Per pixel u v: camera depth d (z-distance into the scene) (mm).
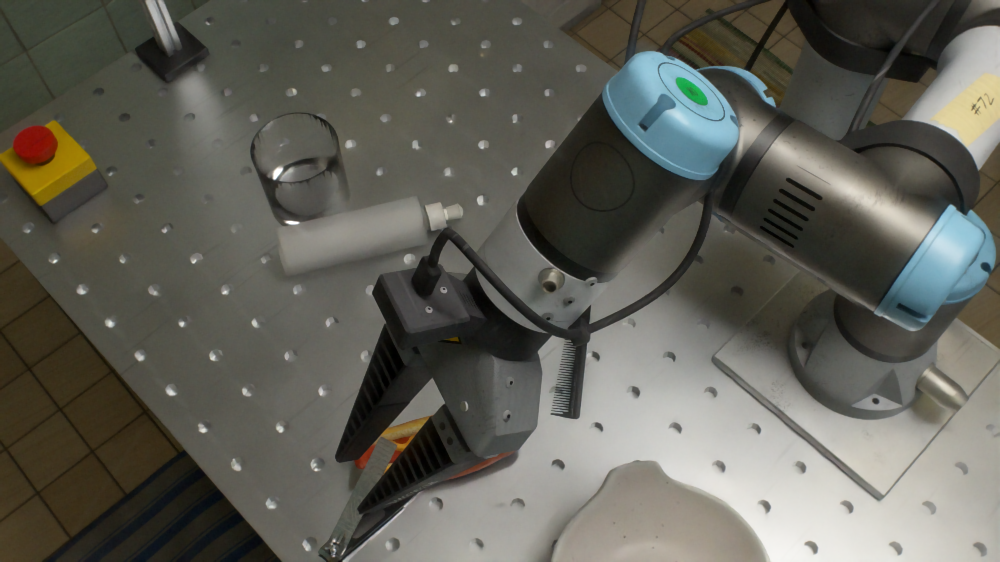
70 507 1615
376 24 1176
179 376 954
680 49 2080
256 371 956
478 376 530
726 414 929
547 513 885
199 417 933
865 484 886
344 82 1132
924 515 880
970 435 917
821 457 908
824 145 501
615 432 922
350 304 991
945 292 471
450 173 1083
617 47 2091
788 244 506
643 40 2100
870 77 684
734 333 971
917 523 877
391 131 1097
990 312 1774
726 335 970
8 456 1659
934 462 904
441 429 558
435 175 1067
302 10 1188
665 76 444
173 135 1097
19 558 1575
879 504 886
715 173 489
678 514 858
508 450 549
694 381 946
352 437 631
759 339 953
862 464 891
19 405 1704
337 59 1149
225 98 1122
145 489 1627
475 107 1113
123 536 1589
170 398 943
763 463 905
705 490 894
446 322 482
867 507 884
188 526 1597
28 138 998
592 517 846
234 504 891
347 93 1124
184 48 1144
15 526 1601
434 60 1147
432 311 483
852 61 666
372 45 1160
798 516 881
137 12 1804
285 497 894
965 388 926
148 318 985
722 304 987
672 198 453
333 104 1117
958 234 473
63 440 1672
